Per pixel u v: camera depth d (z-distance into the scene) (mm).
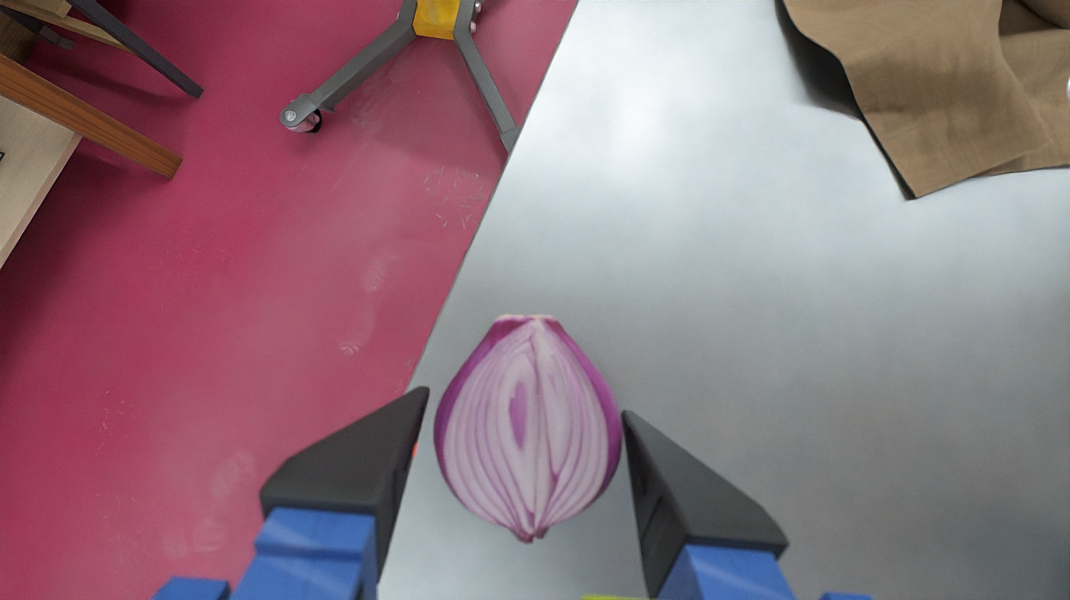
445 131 1178
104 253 1141
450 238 1124
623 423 152
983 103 191
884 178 204
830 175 205
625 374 191
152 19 1266
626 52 220
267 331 1093
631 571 177
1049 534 176
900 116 204
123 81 1232
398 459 109
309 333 1089
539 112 215
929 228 199
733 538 97
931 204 201
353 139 1181
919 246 198
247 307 1105
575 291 199
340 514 92
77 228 1156
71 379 1084
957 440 183
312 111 1082
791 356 191
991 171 202
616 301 197
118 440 1055
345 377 1067
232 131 1195
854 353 190
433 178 1155
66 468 1046
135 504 1027
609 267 200
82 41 1259
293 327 1093
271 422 1053
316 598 80
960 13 183
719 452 185
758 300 196
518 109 1184
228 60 1235
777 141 209
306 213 1147
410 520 183
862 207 202
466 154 1165
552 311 197
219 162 1179
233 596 78
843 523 178
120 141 1019
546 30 1226
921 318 192
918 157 202
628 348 193
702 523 99
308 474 96
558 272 200
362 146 1177
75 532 1020
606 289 198
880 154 206
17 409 1075
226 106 1209
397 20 1129
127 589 995
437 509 183
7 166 972
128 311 1112
